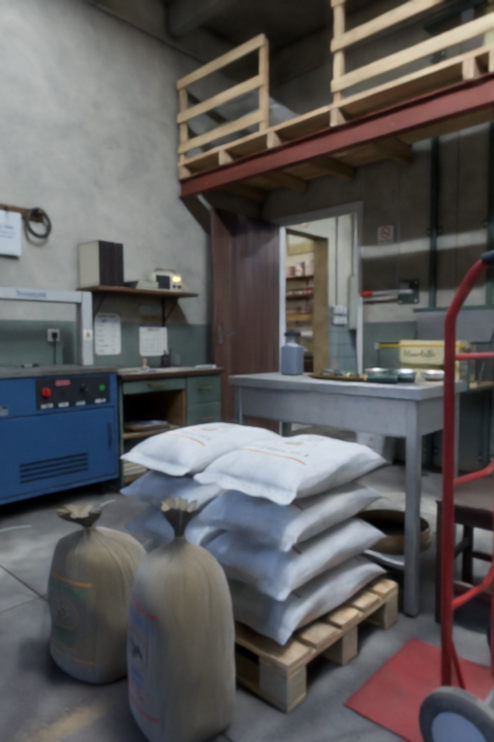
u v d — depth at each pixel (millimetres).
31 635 1671
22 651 1585
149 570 1227
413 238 3878
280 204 4743
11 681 1446
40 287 3376
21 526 2636
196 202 4323
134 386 3299
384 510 2140
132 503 3014
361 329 4225
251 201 4813
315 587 1487
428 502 3003
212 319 4201
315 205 4476
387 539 1856
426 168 3782
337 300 5890
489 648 1484
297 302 8968
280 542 1355
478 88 2580
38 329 3378
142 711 1205
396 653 1554
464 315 3523
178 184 4176
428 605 1844
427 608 1824
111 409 3121
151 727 1190
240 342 4428
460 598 1199
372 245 4117
